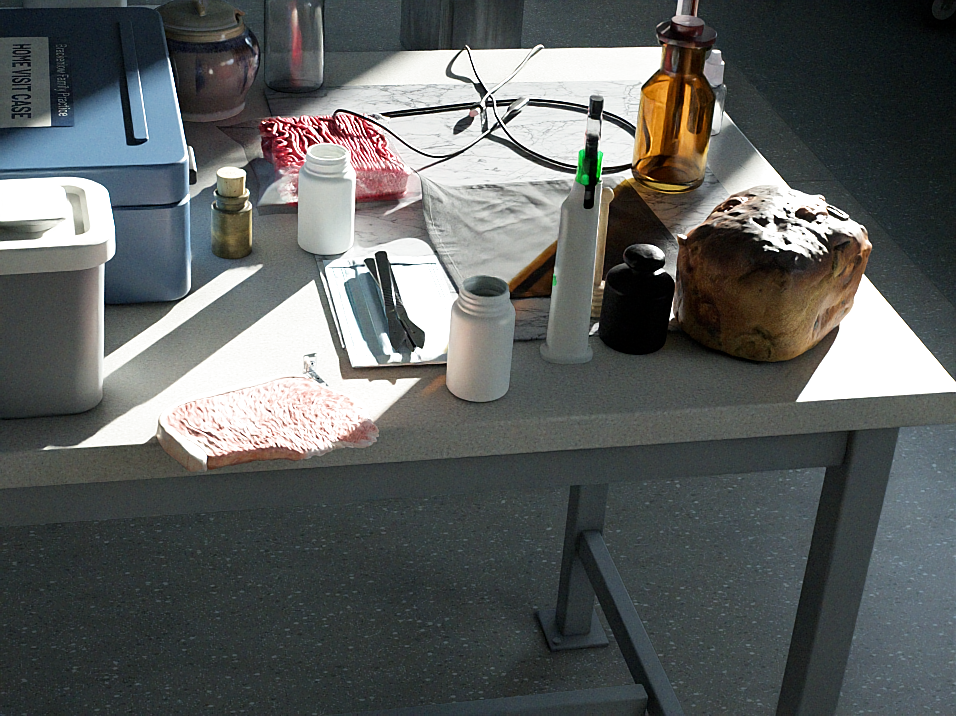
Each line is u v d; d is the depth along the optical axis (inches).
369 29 167.94
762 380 53.55
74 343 47.95
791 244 53.30
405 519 99.72
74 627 89.63
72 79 57.74
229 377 51.61
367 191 62.06
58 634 89.07
